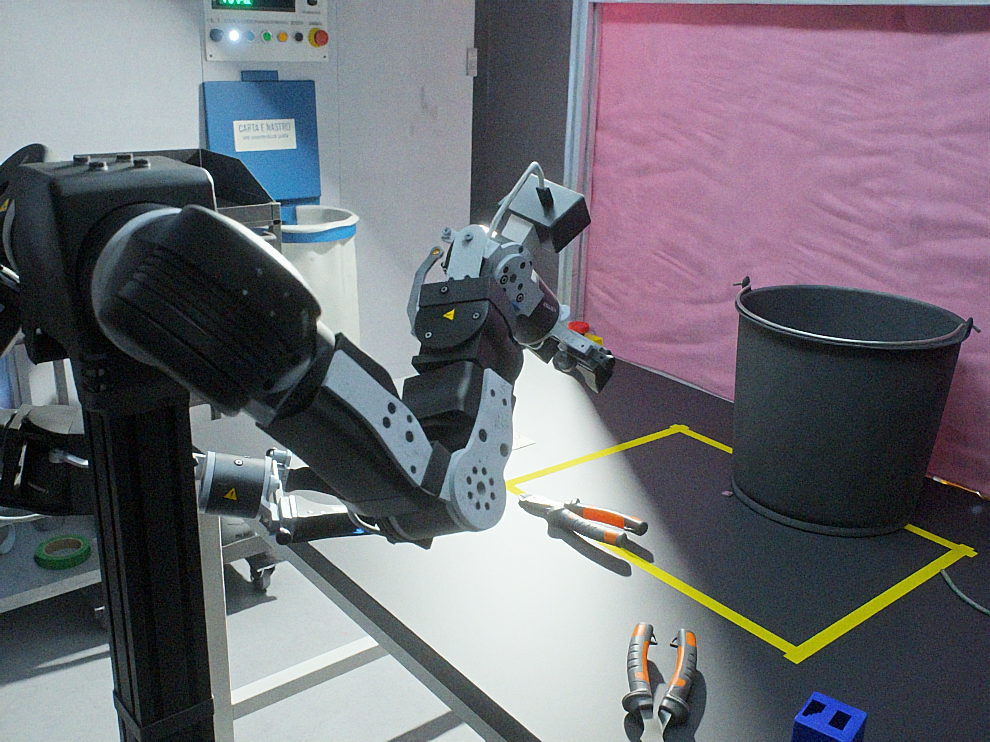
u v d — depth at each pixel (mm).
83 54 2210
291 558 1275
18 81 2141
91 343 636
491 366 750
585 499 1337
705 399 1716
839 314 1427
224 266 547
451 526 685
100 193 635
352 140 2711
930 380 1191
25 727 1920
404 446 648
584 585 1132
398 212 2875
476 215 4497
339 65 2623
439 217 2976
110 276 599
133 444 725
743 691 959
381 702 2026
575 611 1081
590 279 1946
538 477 1398
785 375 1220
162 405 720
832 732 863
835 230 1494
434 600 1092
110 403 655
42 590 2037
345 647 1842
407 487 650
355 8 2607
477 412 717
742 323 1291
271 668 2119
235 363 558
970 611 1107
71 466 818
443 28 2800
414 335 779
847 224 1477
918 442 1227
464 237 799
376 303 2915
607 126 1830
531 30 3990
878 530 1264
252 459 891
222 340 550
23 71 2142
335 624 2281
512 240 811
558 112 3957
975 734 911
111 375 644
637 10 1722
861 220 1459
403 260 2935
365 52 2662
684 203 1723
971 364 1370
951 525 1302
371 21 2648
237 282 548
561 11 3839
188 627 801
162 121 2364
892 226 1425
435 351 746
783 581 1155
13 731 1908
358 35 2634
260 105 2495
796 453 1241
